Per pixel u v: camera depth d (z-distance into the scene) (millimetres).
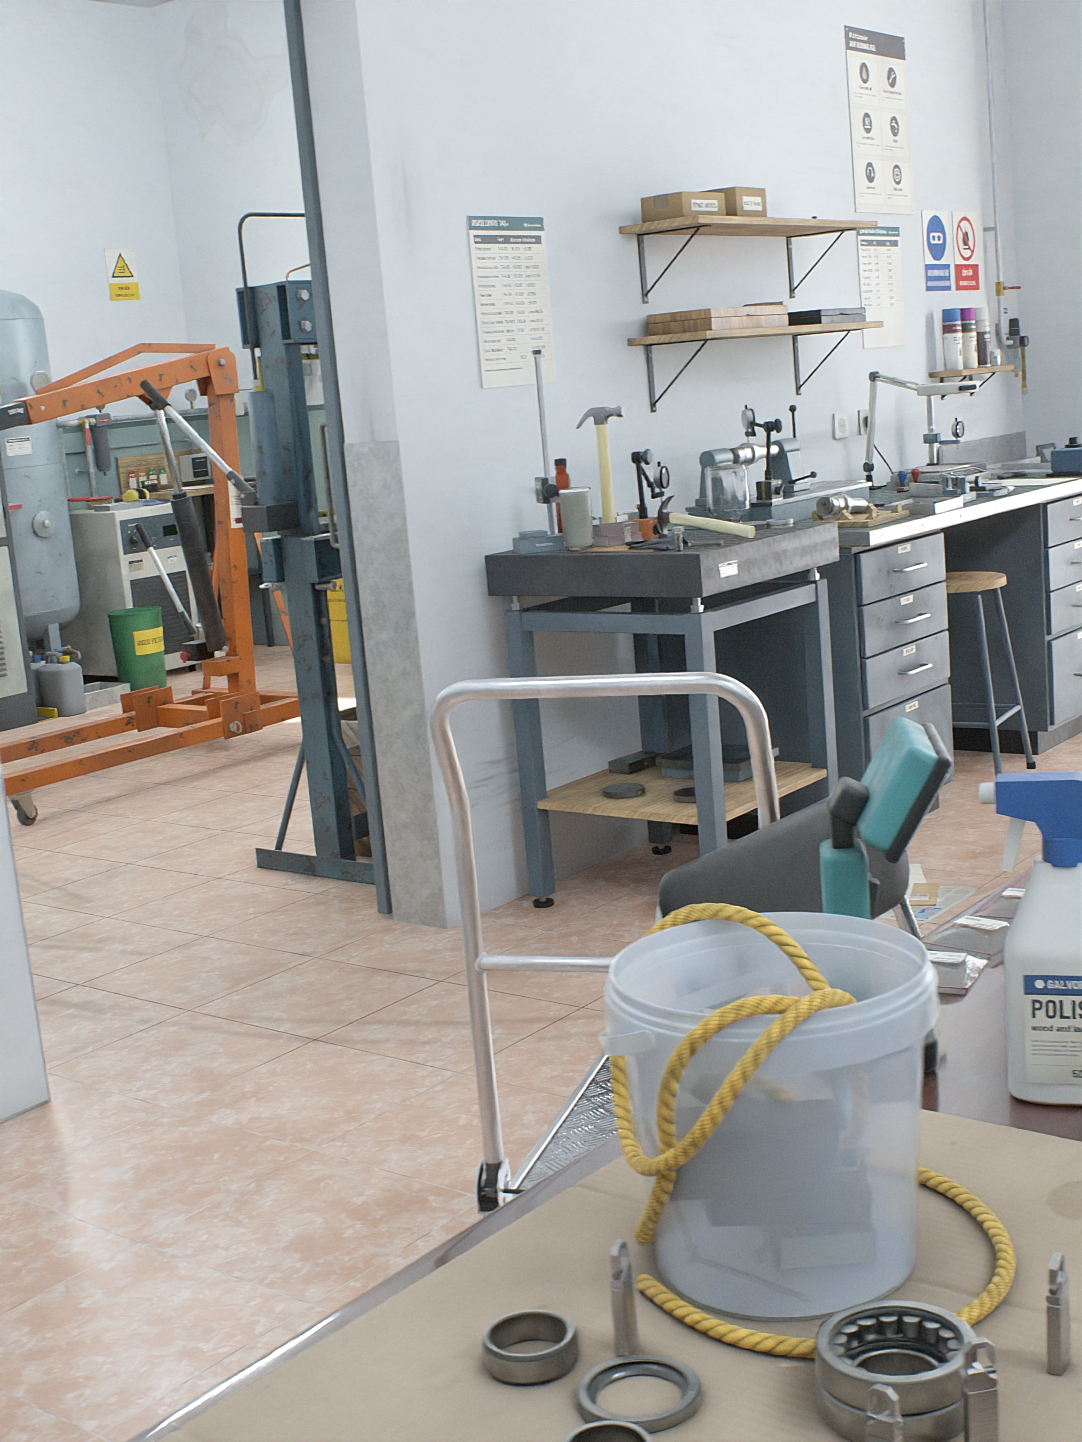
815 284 5683
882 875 2117
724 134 5237
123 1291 2737
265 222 9272
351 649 4445
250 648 7012
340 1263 2772
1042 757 5692
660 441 5058
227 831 5662
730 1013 987
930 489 5422
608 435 4866
